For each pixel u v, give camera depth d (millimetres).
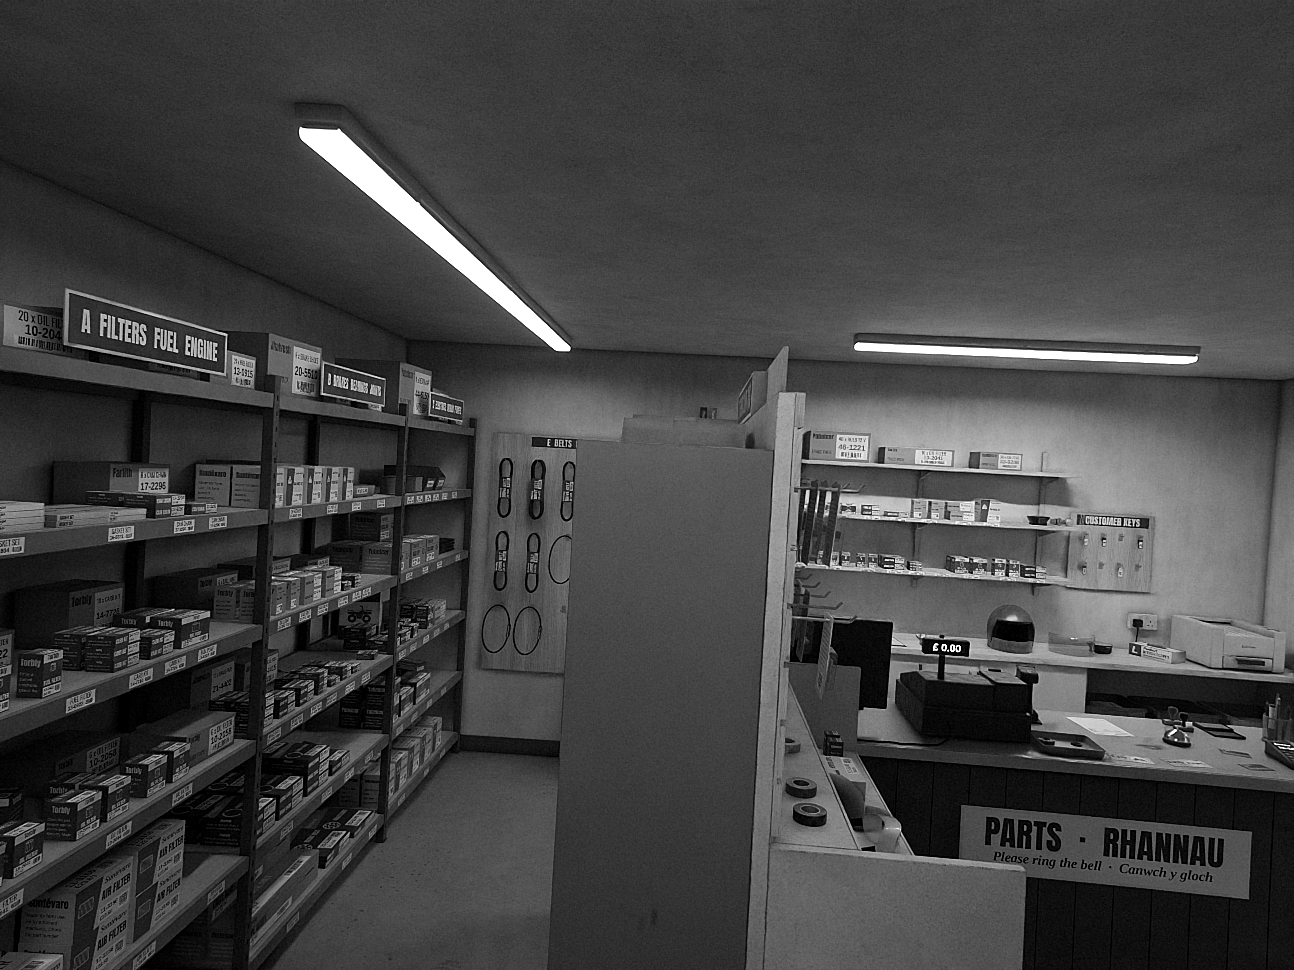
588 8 1274
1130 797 2851
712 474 1437
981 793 2875
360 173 1880
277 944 2974
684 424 1592
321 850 3469
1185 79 1409
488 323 4327
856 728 2831
